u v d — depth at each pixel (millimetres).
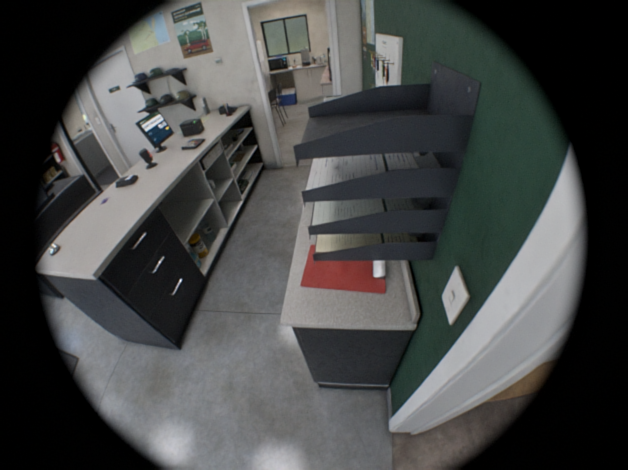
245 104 3074
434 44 514
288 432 1270
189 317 1912
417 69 672
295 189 3159
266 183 3375
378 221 570
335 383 1342
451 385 501
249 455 1194
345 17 2308
